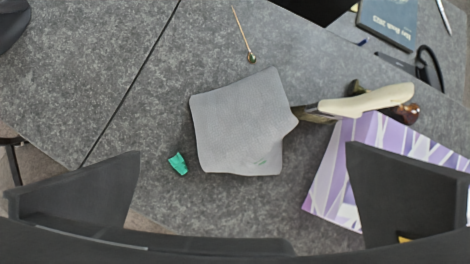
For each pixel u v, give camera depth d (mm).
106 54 385
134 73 369
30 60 395
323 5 410
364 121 242
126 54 381
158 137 331
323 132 298
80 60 386
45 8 427
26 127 356
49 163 1287
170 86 356
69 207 69
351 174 78
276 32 363
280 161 288
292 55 347
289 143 301
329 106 239
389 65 312
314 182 272
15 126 358
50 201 62
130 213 1143
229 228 271
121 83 366
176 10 399
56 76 381
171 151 321
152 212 293
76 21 411
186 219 284
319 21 445
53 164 1283
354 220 192
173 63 368
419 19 618
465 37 556
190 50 372
